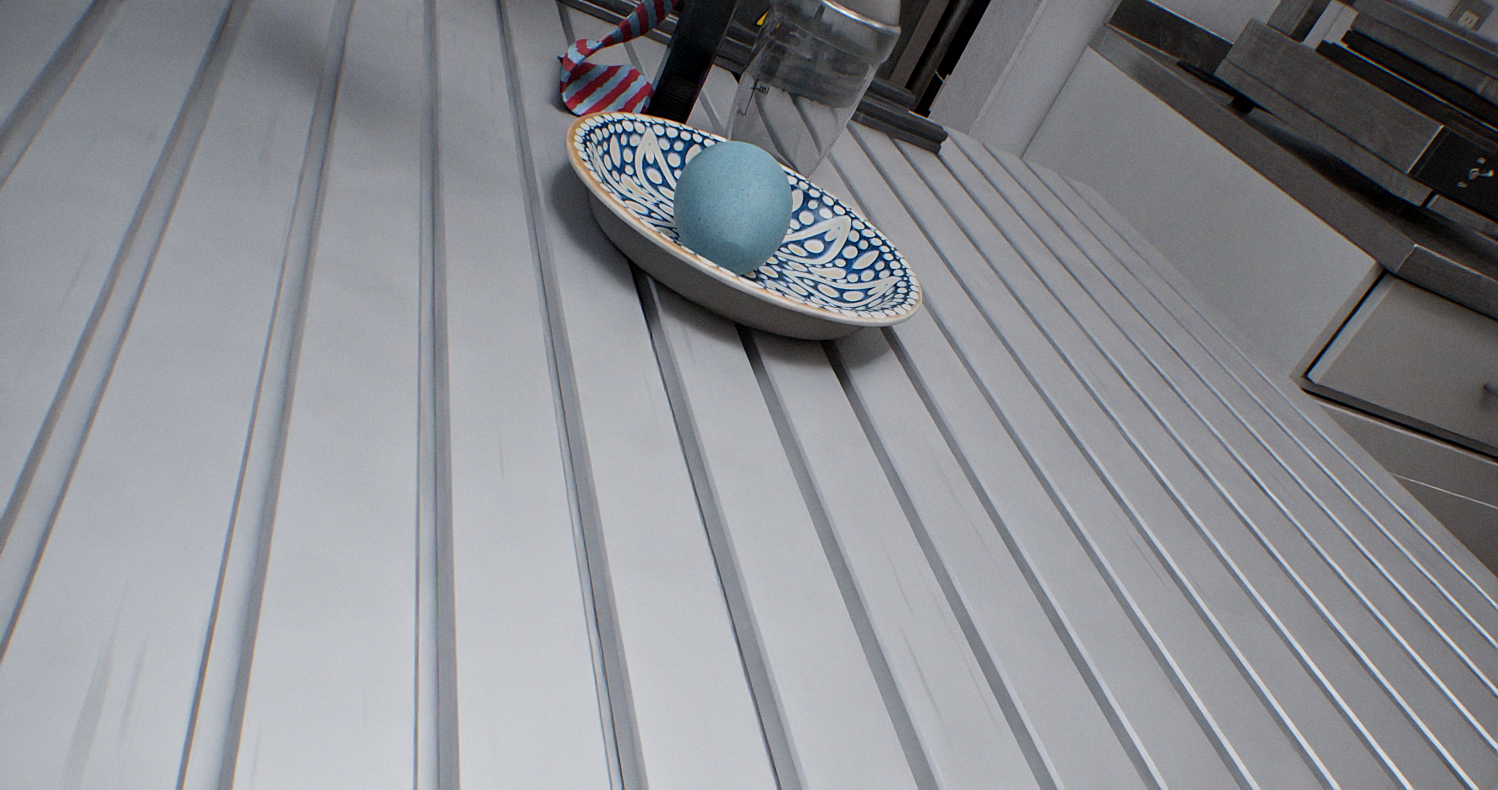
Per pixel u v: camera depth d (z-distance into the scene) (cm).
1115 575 53.1
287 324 42.8
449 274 48.5
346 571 32.4
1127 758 41.8
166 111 49.1
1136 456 66.3
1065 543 53.4
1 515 28.9
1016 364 69.8
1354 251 132.3
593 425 44.0
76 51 52.5
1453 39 141.4
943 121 195.0
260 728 27.2
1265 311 141.3
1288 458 78.4
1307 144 168.0
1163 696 46.3
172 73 52.1
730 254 56.5
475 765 29.1
